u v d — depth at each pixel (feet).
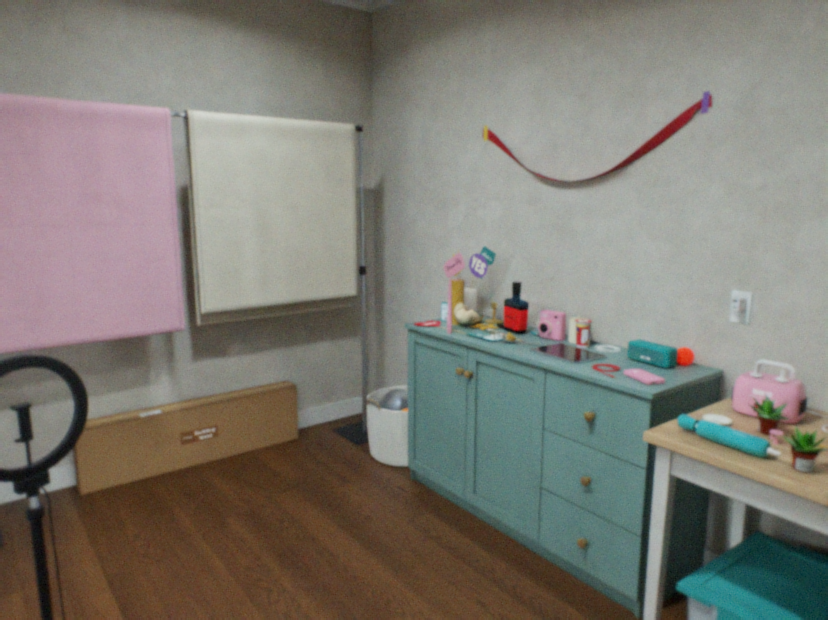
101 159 8.694
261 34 10.907
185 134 9.553
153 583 7.566
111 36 9.513
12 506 9.429
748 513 7.089
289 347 12.159
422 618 6.945
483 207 10.257
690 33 7.199
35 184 8.267
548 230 9.203
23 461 9.647
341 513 9.207
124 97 9.741
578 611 7.076
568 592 7.409
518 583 7.573
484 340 8.663
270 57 11.066
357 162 12.473
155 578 7.664
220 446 11.067
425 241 11.606
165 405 10.707
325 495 9.754
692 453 5.490
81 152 8.536
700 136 7.234
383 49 11.991
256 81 10.975
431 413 9.592
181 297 9.648
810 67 6.275
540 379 7.651
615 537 7.010
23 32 8.848
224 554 8.165
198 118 9.388
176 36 10.071
